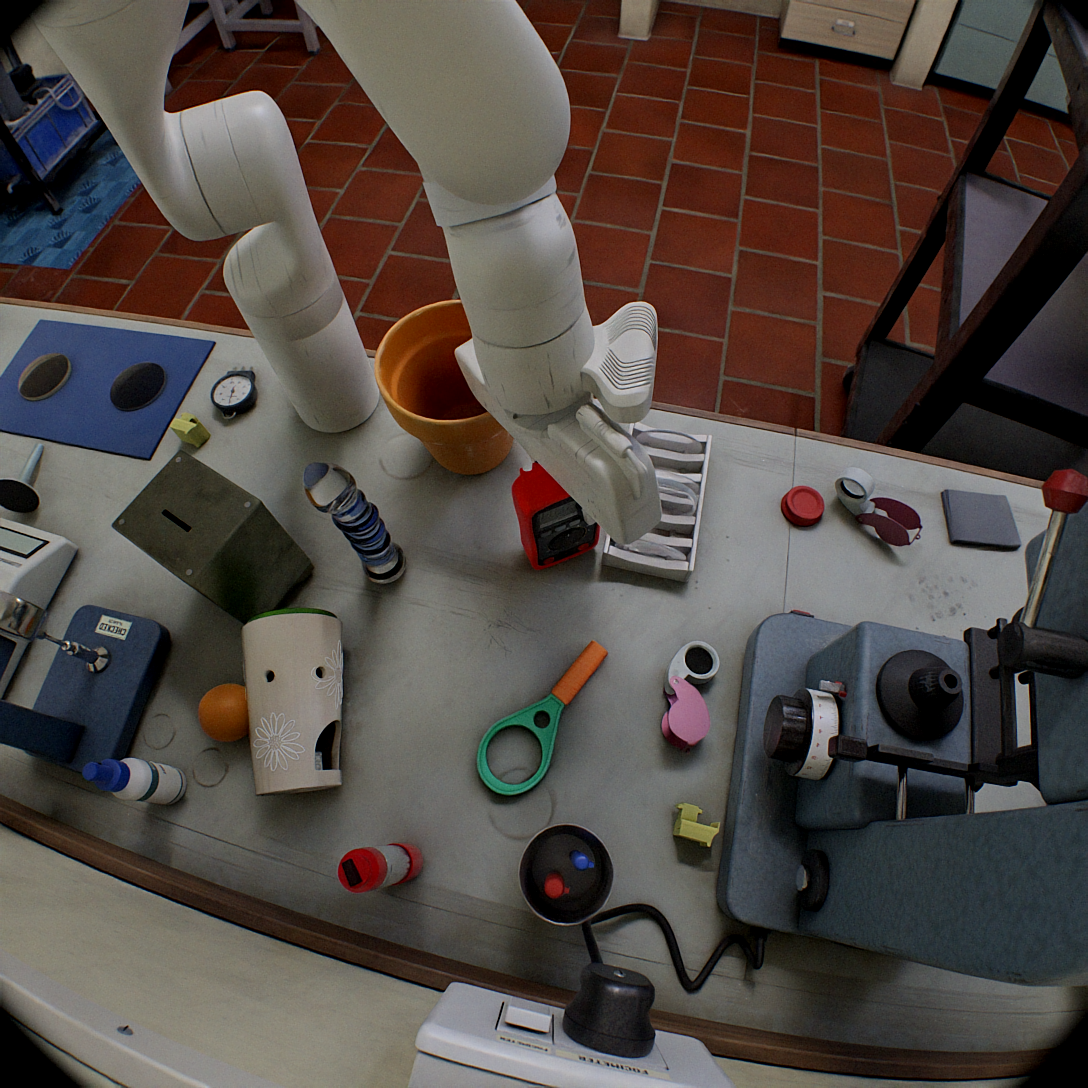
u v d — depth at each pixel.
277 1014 0.293
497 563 0.610
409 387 0.611
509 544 0.618
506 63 0.225
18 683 0.554
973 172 1.098
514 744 0.536
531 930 0.473
